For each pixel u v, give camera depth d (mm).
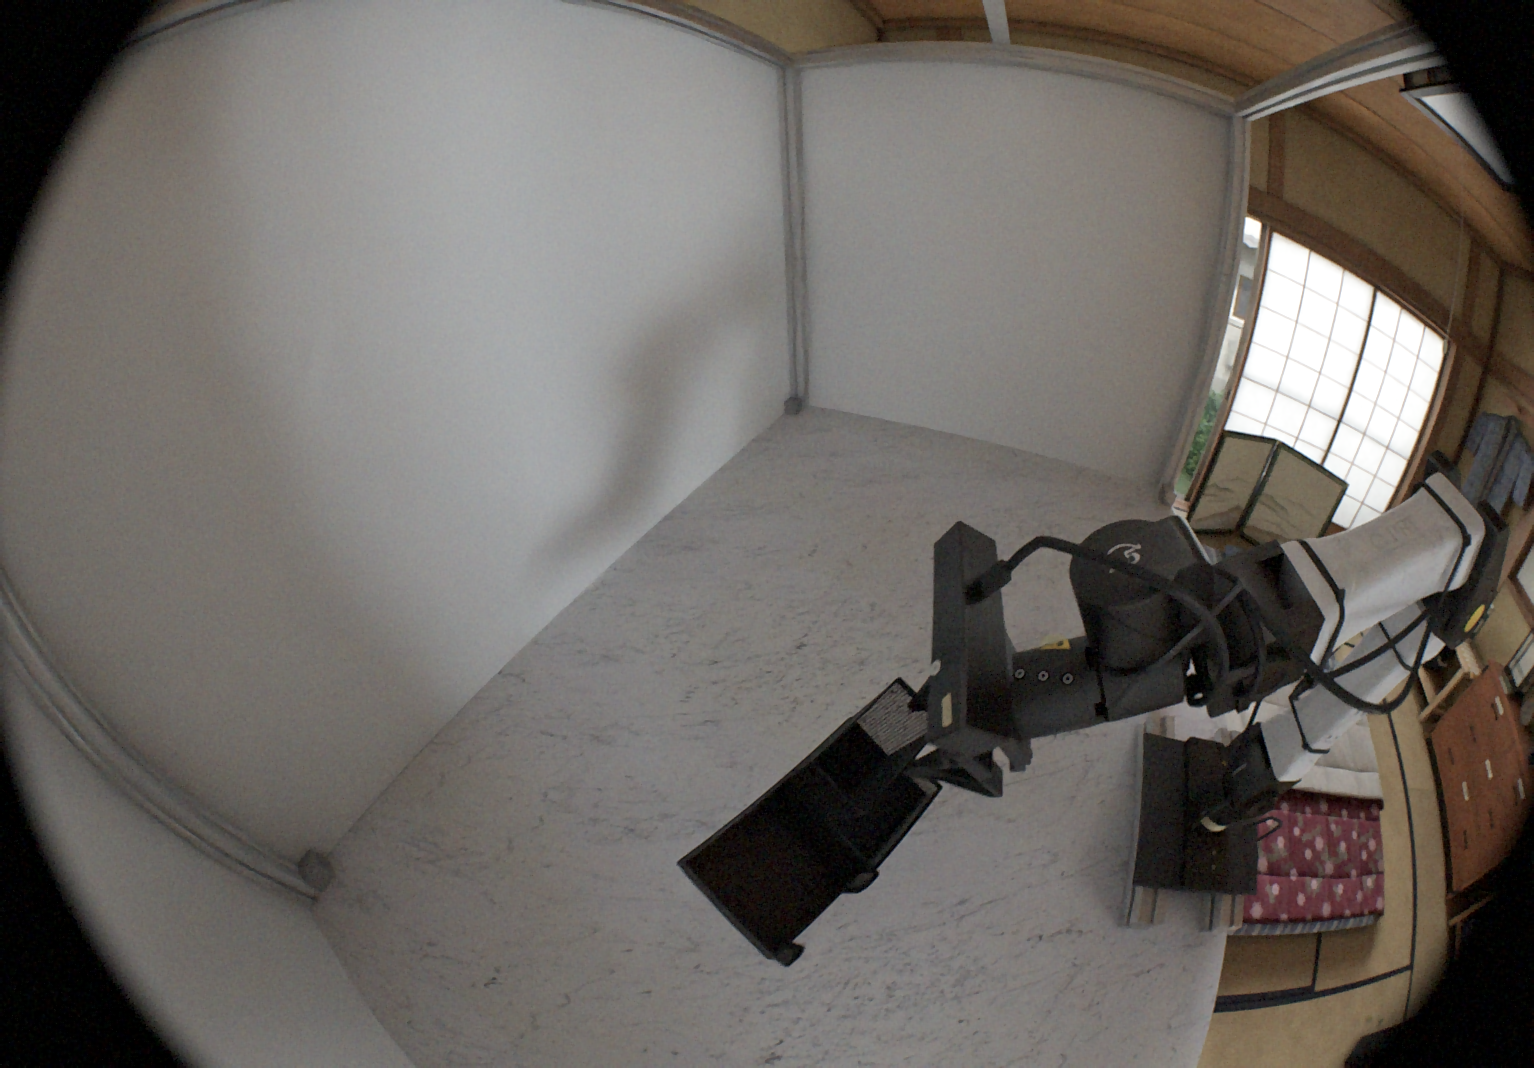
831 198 922
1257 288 1442
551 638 646
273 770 257
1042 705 221
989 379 1000
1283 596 147
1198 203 525
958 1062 195
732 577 746
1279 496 1694
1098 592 175
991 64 574
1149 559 166
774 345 1101
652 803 449
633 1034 234
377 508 386
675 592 722
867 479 964
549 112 396
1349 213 711
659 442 818
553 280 518
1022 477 952
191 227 105
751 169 800
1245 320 1587
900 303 1002
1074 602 650
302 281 239
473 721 518
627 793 457
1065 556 739
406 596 437
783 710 548
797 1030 245
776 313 1066
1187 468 3444
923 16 1419
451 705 514
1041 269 799
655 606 699
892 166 816
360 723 380
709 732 525
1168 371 757
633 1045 223
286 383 258
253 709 245
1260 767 223
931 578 721
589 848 398
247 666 244
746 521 864
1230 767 254
